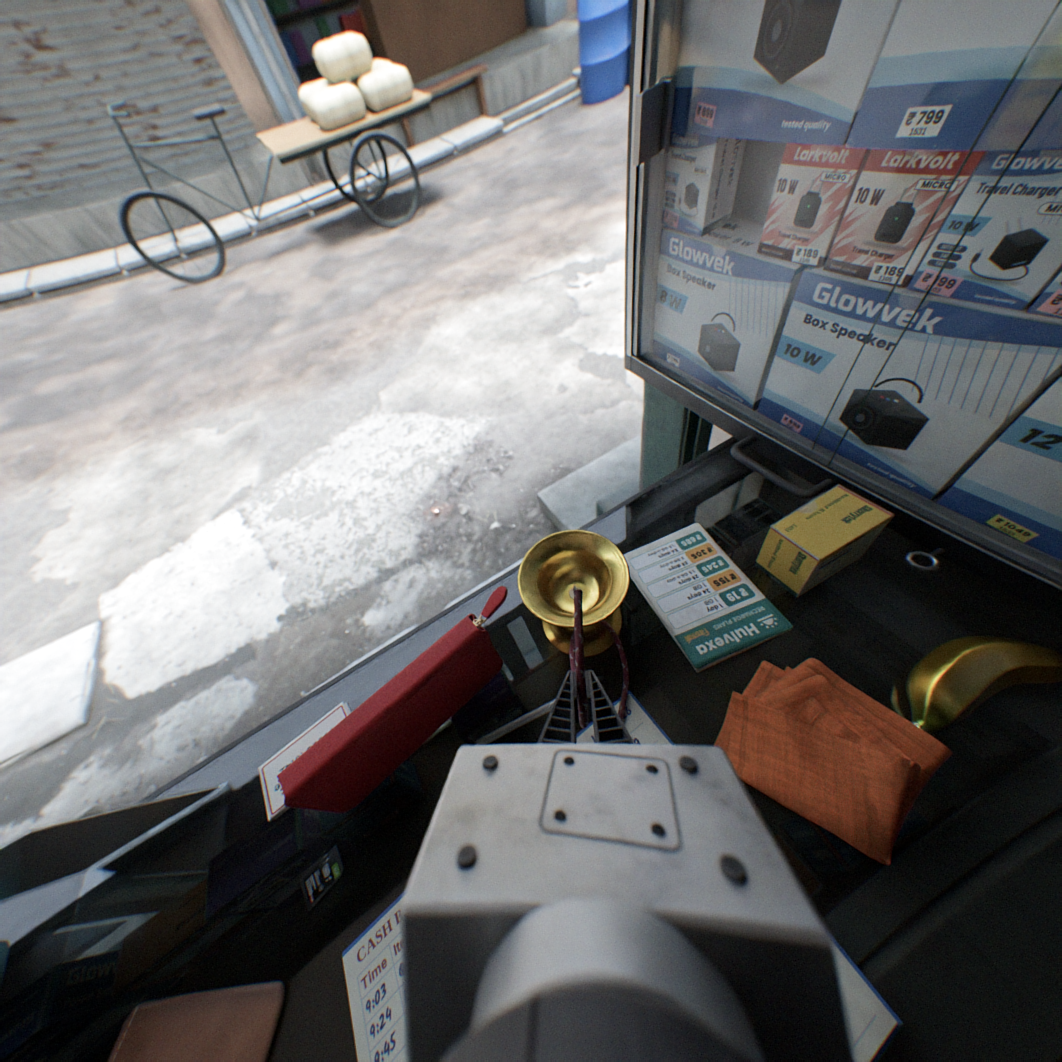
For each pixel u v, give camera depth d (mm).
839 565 471
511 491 2305
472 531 2189
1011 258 357
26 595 2509
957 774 382
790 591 481
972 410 410
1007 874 351
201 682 1980
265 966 394
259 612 2135
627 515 586
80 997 416
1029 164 335
